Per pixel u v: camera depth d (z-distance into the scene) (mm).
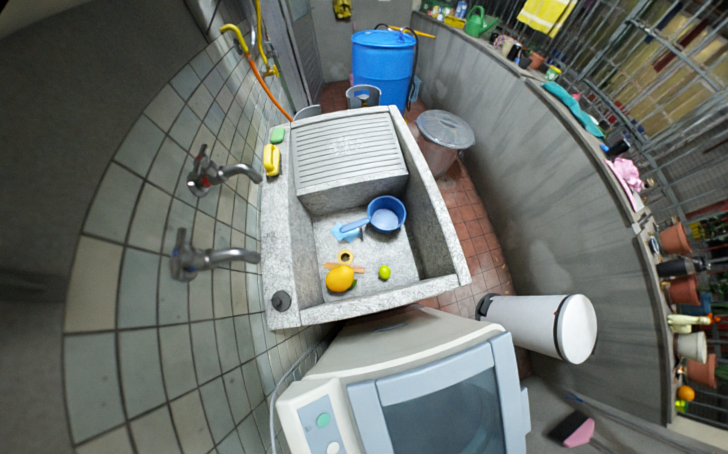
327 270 644
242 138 387
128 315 91
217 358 196
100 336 58
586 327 462
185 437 90
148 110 119
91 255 65
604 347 462
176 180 184
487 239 1324
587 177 526
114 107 73
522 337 704
